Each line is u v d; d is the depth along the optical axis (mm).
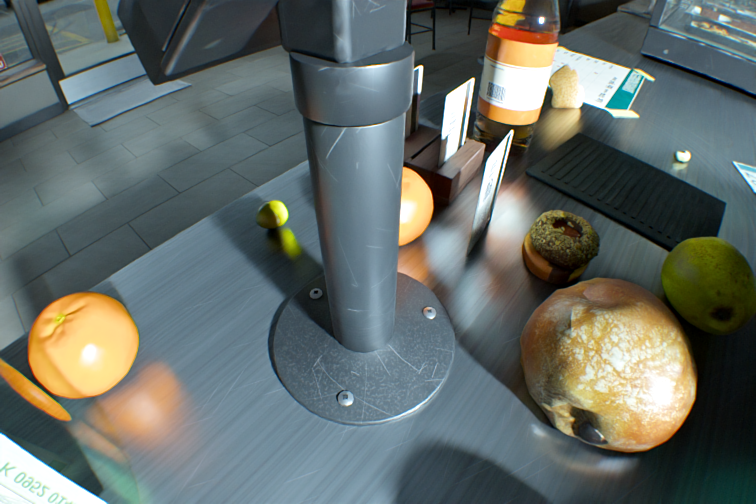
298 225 313
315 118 119
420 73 336
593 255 263
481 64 3414
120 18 130
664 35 691
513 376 220
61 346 170
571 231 273
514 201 343
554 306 201
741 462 174
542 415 202
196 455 183
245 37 126
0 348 1184
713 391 208
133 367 216
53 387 173
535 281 274
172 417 196
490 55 342
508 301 260
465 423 200
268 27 127
